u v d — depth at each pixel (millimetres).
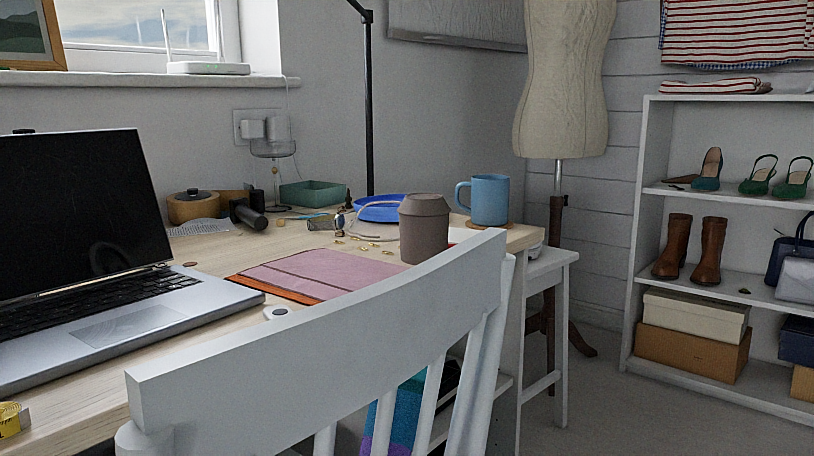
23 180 719
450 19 1896
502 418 1257
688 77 2048
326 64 1527
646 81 2142
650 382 1970
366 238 1033
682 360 1945
